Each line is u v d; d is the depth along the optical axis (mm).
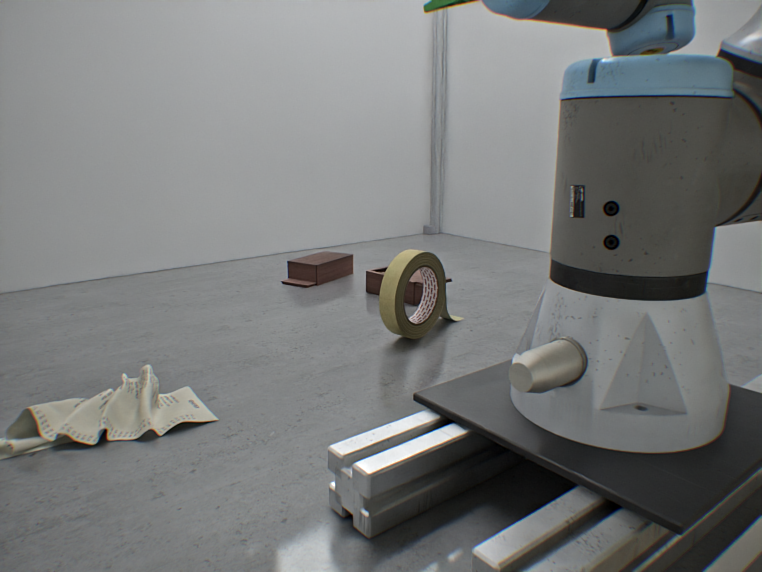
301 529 338
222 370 563
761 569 407
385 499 338
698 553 316
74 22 820
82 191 869
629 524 276
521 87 1082
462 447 361
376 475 322
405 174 1232
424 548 322
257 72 996
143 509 356
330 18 1058
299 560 314
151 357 595
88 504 360
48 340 644
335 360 587
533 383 316
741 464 314
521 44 1067
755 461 316
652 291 324
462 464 373
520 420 365
